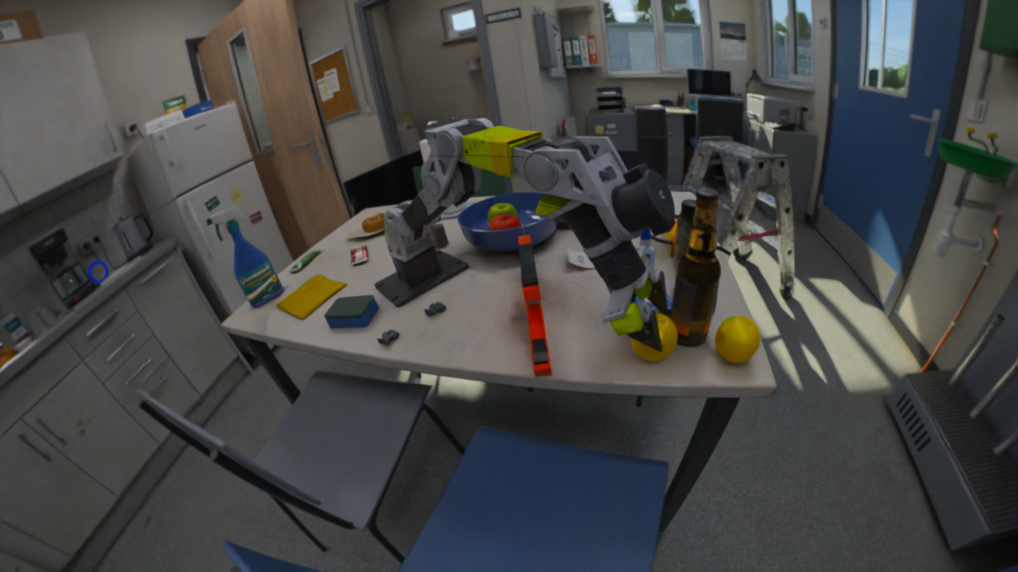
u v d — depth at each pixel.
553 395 1.314
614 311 0.359
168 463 1.063
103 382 0.779
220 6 1.382
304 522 0.916
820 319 1.331
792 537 0.644
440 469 1.097
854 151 1.398
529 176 0.365
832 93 1.484
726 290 0.541
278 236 1.789
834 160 1.648
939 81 0.619
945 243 0.644
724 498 0.827
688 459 0.552
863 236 1.419
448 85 3.701
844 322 1.267
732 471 0.893
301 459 0.675
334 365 1.632
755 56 2.583
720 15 2.460
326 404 0.825
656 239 0.635
